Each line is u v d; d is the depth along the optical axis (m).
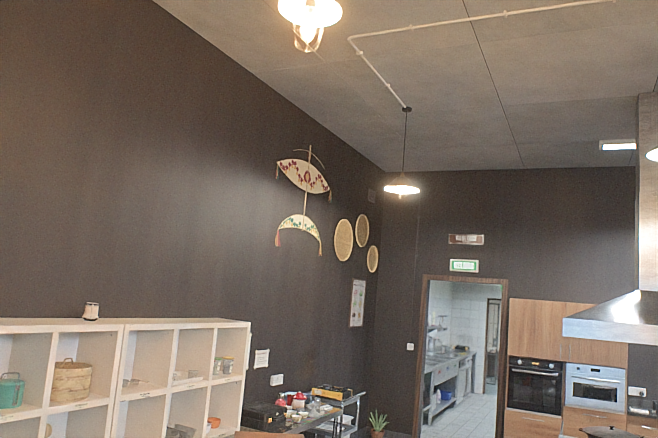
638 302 3.797
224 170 4.144
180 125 3.677
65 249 2.859
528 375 5.713
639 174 4.038
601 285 6.070
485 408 9.436
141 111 3.345
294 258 5.184
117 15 3.149
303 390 5.395
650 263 3.895
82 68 2.935
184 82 3.705
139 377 3.257
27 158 2.647
